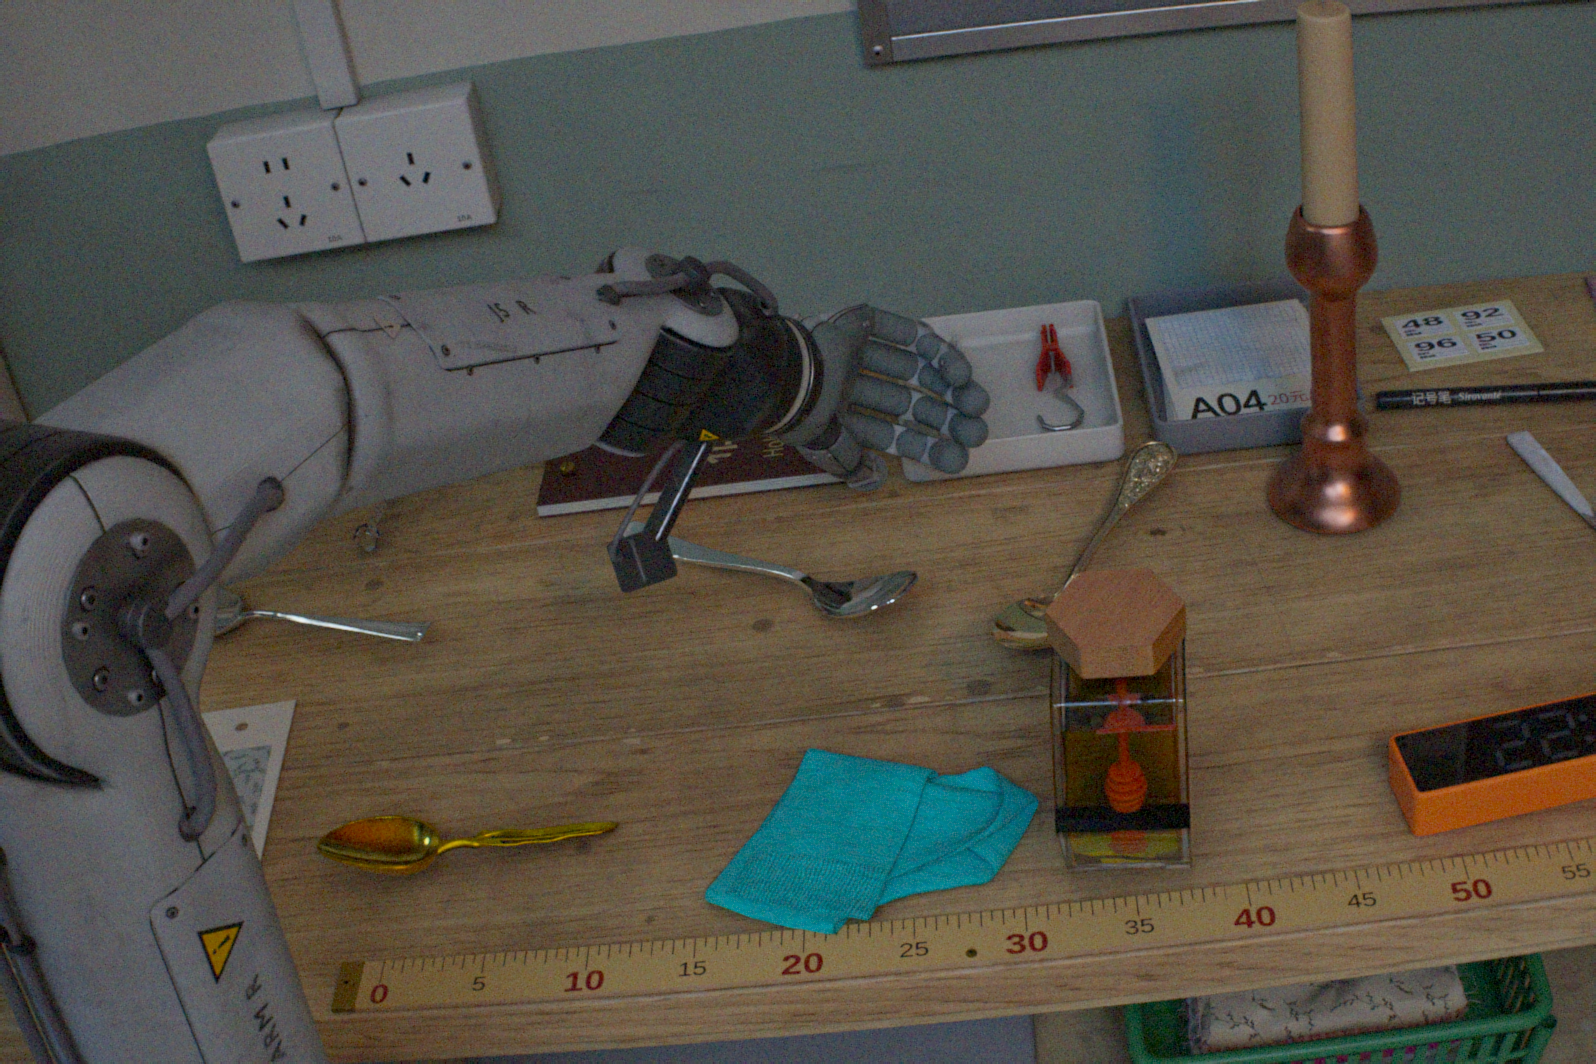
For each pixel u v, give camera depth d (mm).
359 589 1183
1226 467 1154
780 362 949
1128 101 1218
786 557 1146
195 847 625
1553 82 1199
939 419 1105
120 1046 635
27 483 551
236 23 1189
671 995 893
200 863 628
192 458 617
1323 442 1074
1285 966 877
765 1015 899
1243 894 886
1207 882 900
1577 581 1026
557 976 907
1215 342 1236
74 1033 640
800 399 977
